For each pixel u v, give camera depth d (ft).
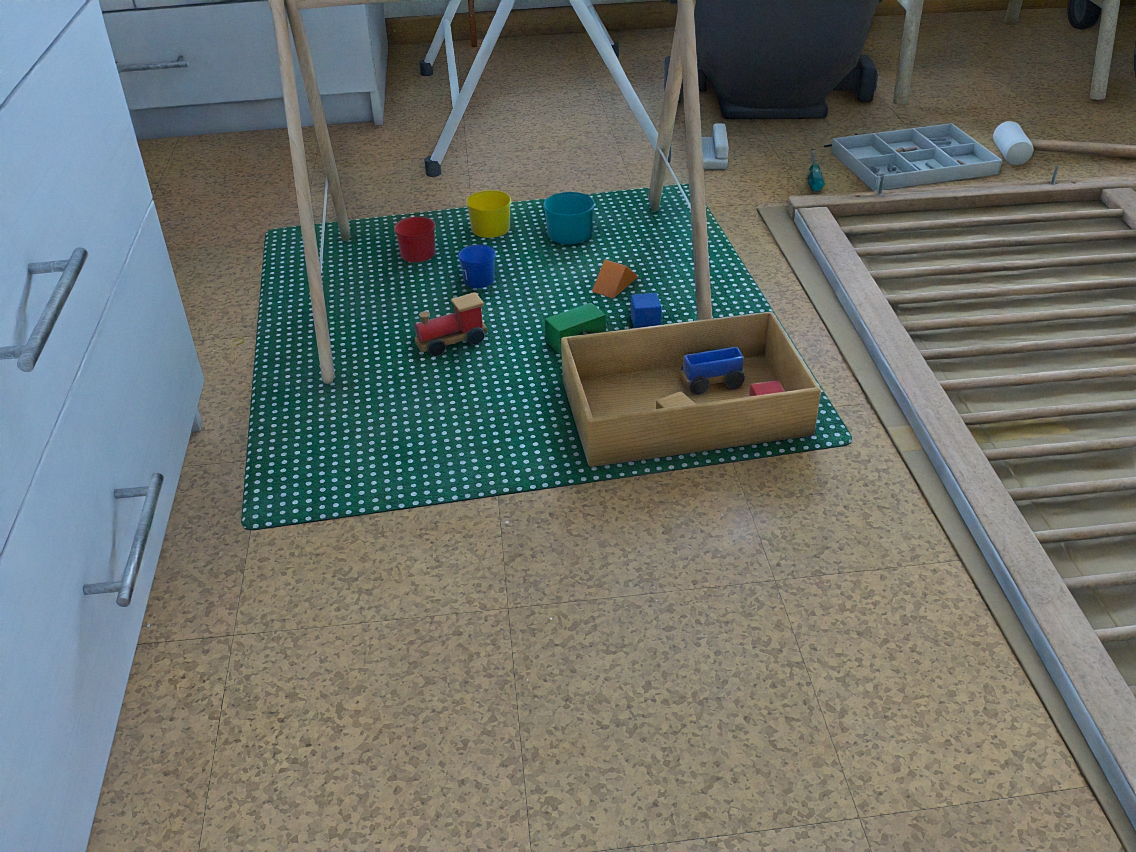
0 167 2.751
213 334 5.345
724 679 3.591
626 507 4.270
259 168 6.876
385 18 8.556
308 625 3.826
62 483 2.987
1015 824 3.134
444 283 5.631
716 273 5.639
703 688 3.564
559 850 3.118
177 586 3.991
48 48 3.168
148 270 3.960
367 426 4.692
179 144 7.226
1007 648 3.655
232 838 3.169
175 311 4.271
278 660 3.703
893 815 3.173
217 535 4.203
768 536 4.120
